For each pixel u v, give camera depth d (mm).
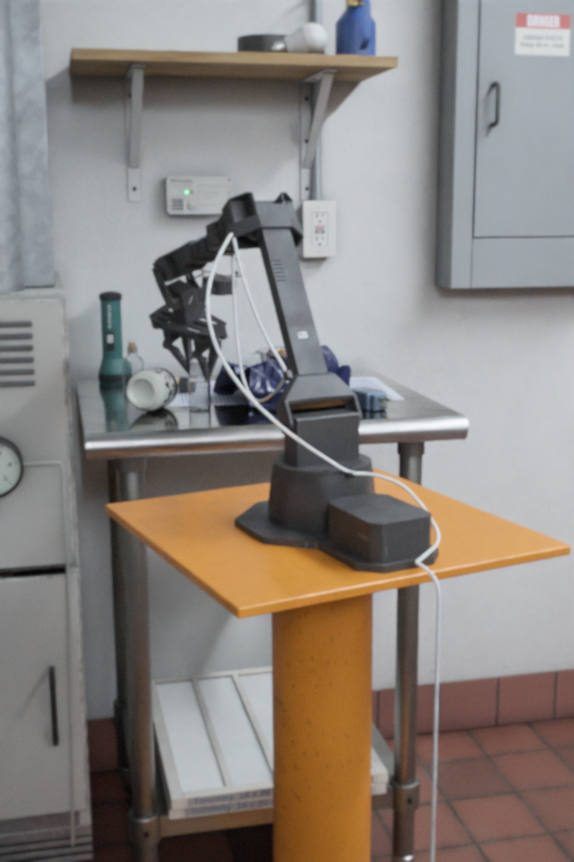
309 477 1260
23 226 1663
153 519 1353
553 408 2458
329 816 1345
